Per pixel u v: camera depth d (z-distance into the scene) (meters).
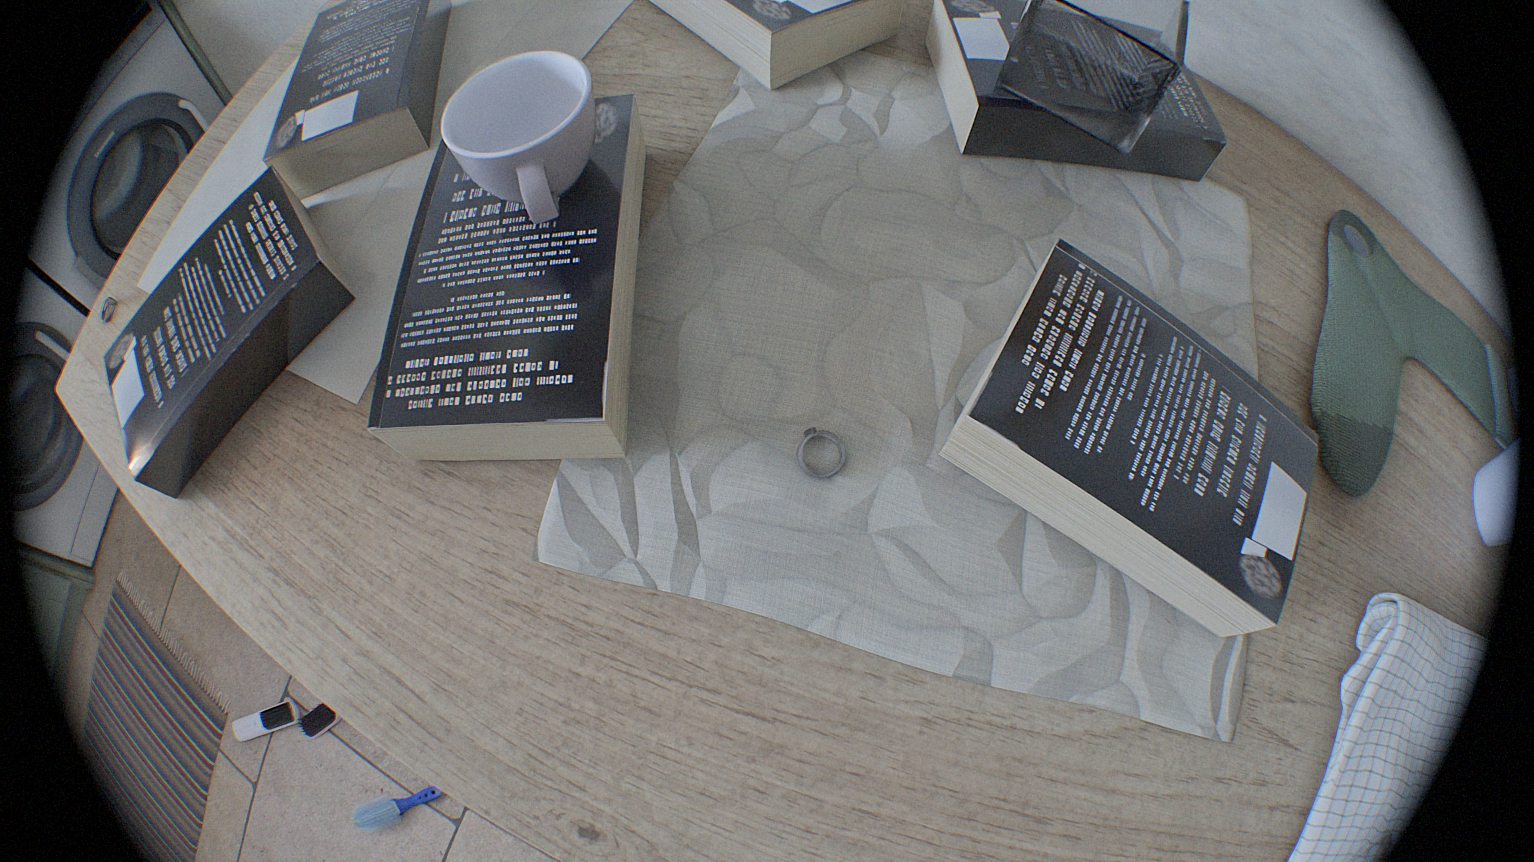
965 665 0.269
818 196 0.345
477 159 0.237
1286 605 0.272
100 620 1.054
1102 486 0.245
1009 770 0.253
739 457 0.299
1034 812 0.246
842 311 0.323
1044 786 0.250
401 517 0.289
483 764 0.253
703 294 0.325
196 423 0.274
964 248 0.336
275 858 0.917
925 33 0.397
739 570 0.283
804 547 0.286
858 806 0.250
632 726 0.261
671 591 0.280
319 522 0.287
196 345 0.270
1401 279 0.335
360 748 1.025
